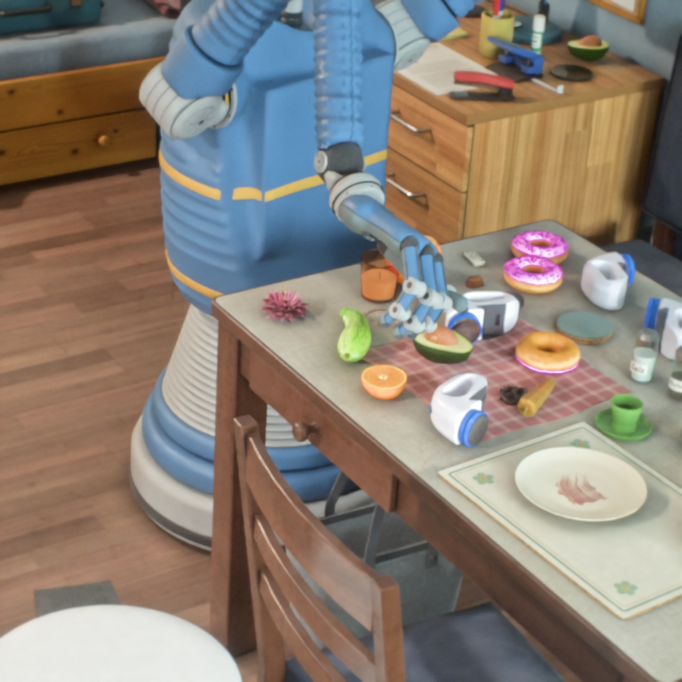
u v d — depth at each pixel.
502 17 4.140
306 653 2.265
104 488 3.741
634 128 4.091
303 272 3.361
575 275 3.108
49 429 3.939
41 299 4.493
